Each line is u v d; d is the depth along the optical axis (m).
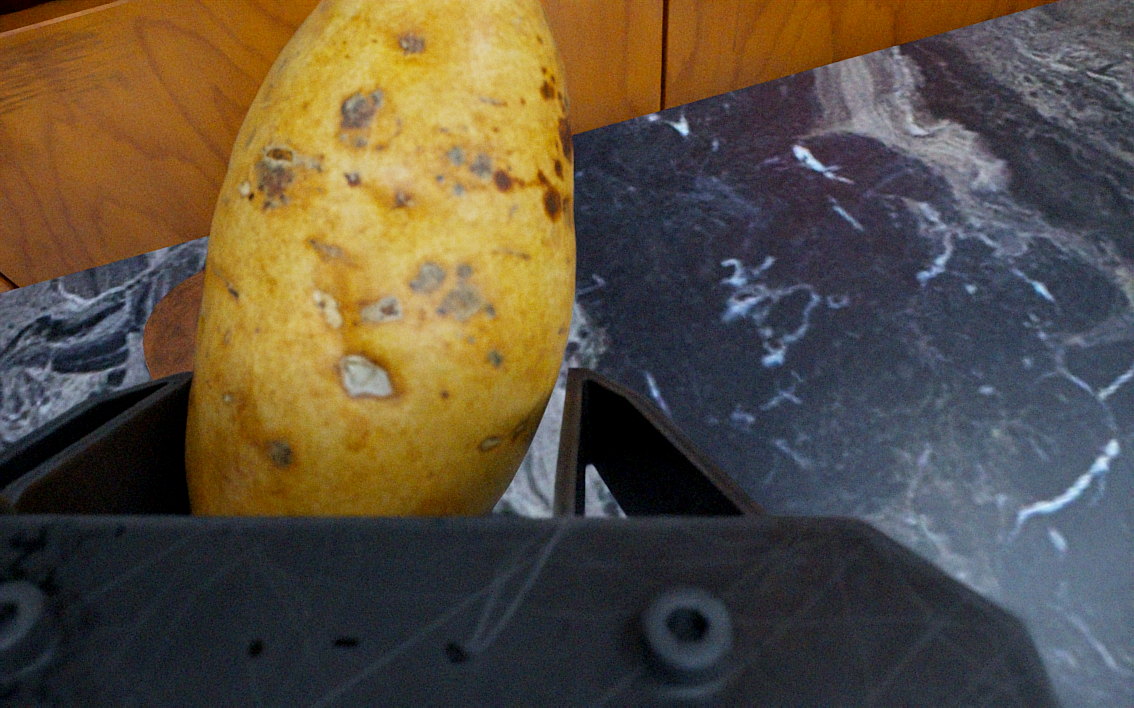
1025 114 0.366
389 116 0.092
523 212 0.097
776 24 0.575
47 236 0.538
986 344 0.312
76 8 0.424
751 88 0.390
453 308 0.092
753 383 0.313
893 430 0.298
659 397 0.314
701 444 0.303
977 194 0.347
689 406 0.311
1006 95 0.373
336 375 0.093
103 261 0.572
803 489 0.291
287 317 0.092
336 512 0.095
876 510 0.285
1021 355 0.308
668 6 0.534
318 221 0.092
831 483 0.291
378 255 0.091
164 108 0.484
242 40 0.462
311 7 0.458
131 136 0.493
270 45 0.470
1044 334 0.312
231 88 0.486
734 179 0.364
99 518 0.052
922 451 0.294
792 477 0.293
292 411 0.092
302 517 0.051
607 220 0.359
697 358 0.321
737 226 0.351
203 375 0.099
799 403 0.307
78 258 0.563
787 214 0.351
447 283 0.092
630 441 0.109
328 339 0.092
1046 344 0.310
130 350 0.348
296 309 0.092
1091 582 0.266
